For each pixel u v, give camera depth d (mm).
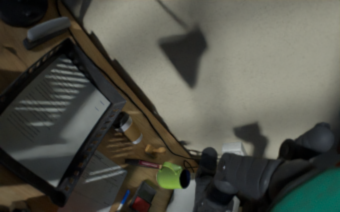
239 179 67
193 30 392
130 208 478
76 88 421
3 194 209
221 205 90
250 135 600
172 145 727
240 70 428
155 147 641
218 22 357
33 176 282
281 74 391
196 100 562
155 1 363
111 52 525
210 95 526
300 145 79
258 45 363
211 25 368
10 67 278
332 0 217
